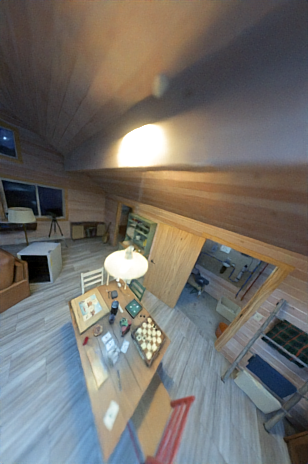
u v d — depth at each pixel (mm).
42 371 1163
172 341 1738
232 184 838
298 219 774
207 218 1568
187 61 436
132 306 1481
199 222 1823
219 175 833
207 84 410
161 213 2399
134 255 1019
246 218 1090
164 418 876
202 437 1022
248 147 345
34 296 1861
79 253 3321
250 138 340
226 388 1371
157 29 406
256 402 1202
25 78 1059
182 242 1921
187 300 2615
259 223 1044
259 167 359
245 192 833
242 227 1267
